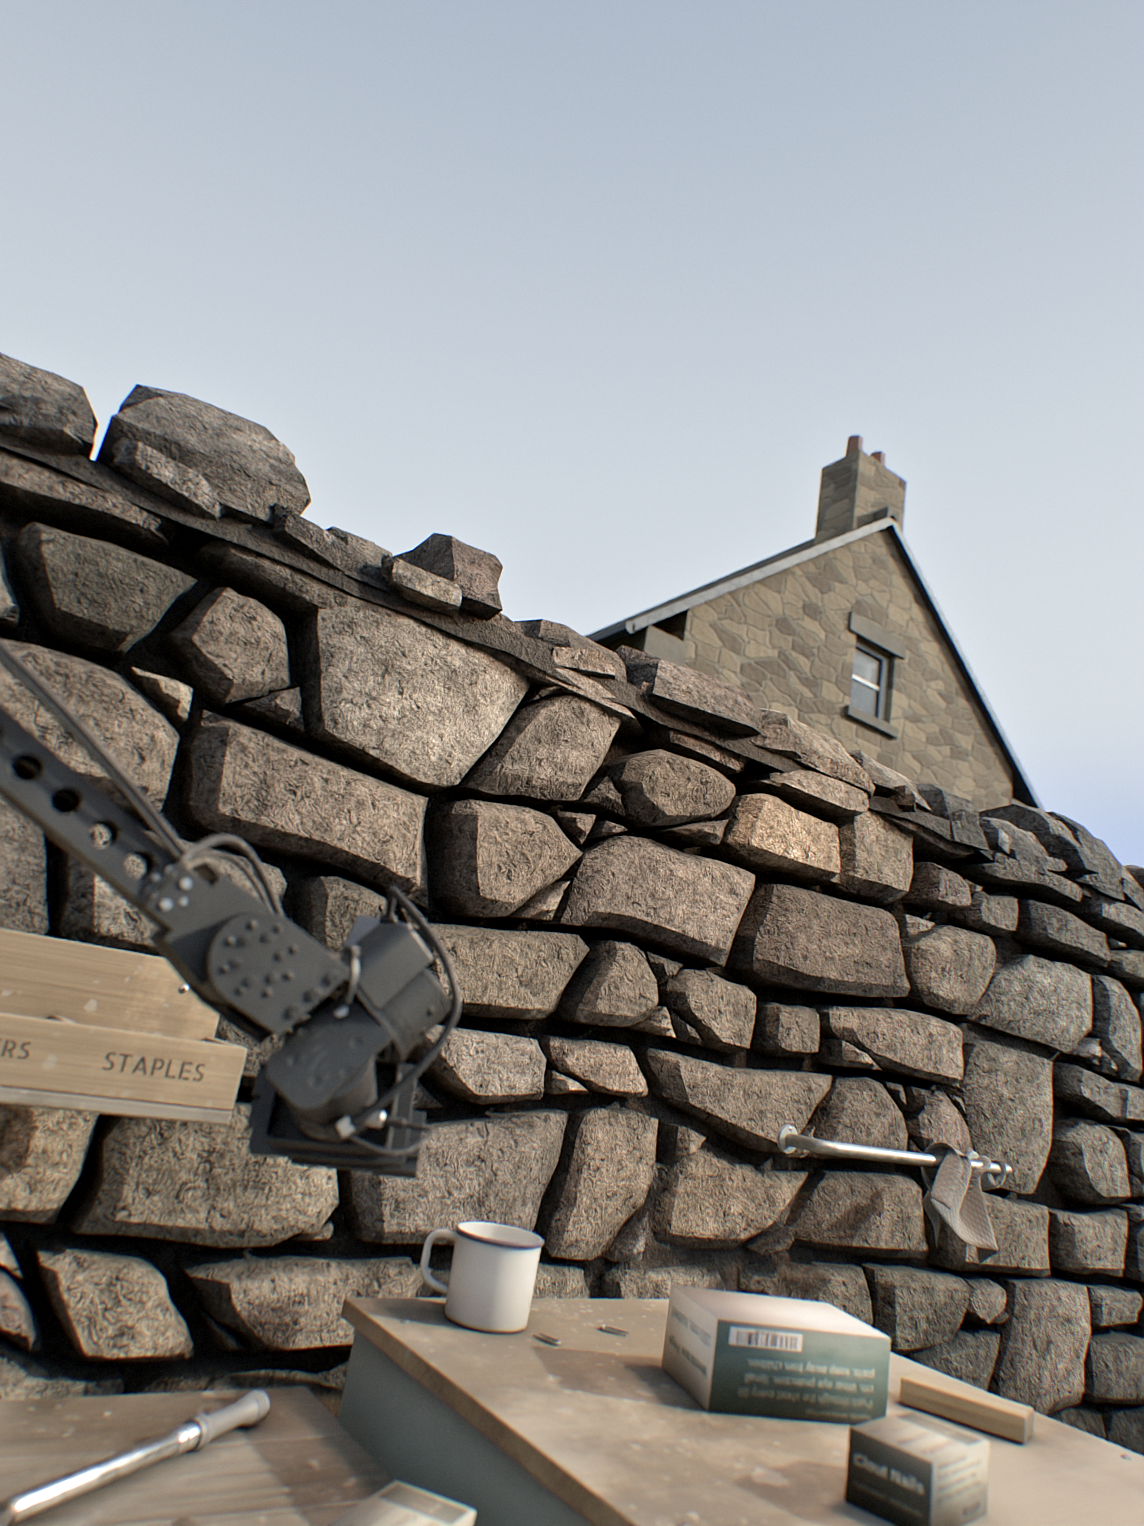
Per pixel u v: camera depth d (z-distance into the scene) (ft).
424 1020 2.095
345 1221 3.649
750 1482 2.265
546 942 4.155
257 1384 3.287
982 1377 5.408
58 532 3.230
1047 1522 2.323
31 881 3.122
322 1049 1.982
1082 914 6.837
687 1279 4.374
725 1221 4.548
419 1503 2.118
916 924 5.668
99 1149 3.166
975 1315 5.470
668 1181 4.454
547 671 4.316
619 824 4.755
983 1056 5.933
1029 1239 5.792
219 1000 1.943
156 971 3.016
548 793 4.321
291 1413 2.862
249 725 3.782
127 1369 3.199
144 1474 2.365
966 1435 2.370
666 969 4.562
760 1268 4.659
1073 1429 3.098
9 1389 2.867
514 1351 2.934
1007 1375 5.560
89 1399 2.728
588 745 4.418
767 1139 4.663
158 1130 3.173
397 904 4.031
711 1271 4.501
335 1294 3.398
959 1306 5.285
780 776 5.107
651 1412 2.613
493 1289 3.097
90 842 1.813
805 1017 5.029
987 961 5.917
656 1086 4.540
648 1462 2.281
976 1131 5.808
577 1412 2.523
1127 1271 6.505
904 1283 5.120
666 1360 2.994
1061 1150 6.274
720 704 4.877
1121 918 6.881
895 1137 5.227
